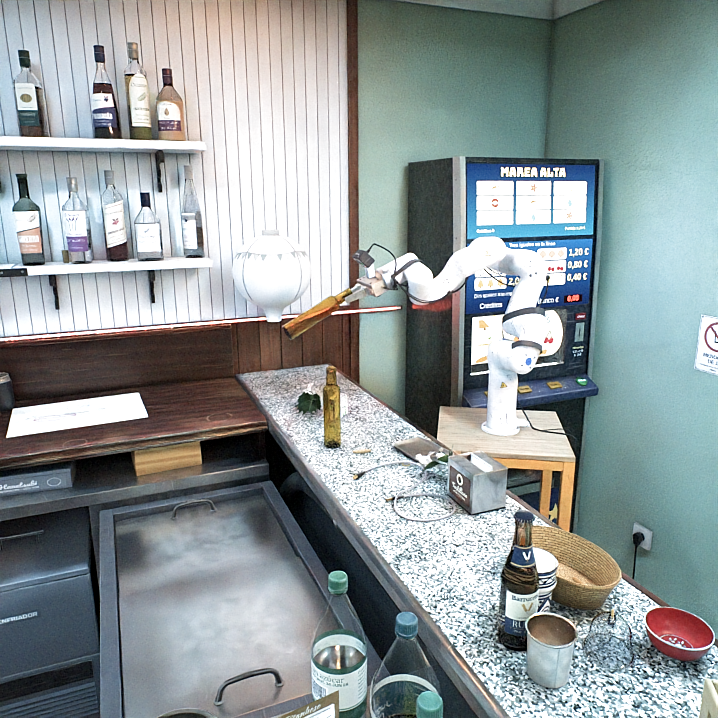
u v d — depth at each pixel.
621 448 2.593
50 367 2.248
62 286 2.219
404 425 1.957
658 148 2.272
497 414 2.033
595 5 2.479
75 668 2.015
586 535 2.850
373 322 2.724
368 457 1.719
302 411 2.091
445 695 1.146
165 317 2.381
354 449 1.774
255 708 1.152
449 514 1.398
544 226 2.399
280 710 1.139
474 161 2.239
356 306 2.661
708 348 2.162
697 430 2.241
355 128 2.476
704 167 2.109
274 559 1.654
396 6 2.435
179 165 2.271
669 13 2.173
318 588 1.513
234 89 2.282
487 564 1.217
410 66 2.514
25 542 2.104
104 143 1.994
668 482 2.385
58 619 1.959
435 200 2.401
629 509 2.587
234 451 2.165
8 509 1.785
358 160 2.524
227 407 2.151
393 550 1.267
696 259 2.173
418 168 2.501
